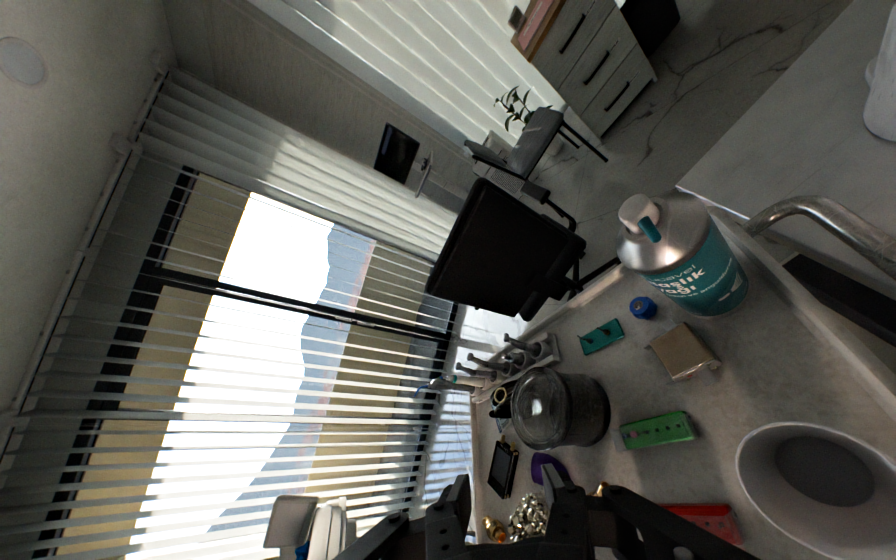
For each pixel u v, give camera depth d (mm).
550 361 408
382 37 1643
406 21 1601
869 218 237
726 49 1121
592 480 321
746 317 235
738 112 1019
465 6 1572
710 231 161
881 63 225
